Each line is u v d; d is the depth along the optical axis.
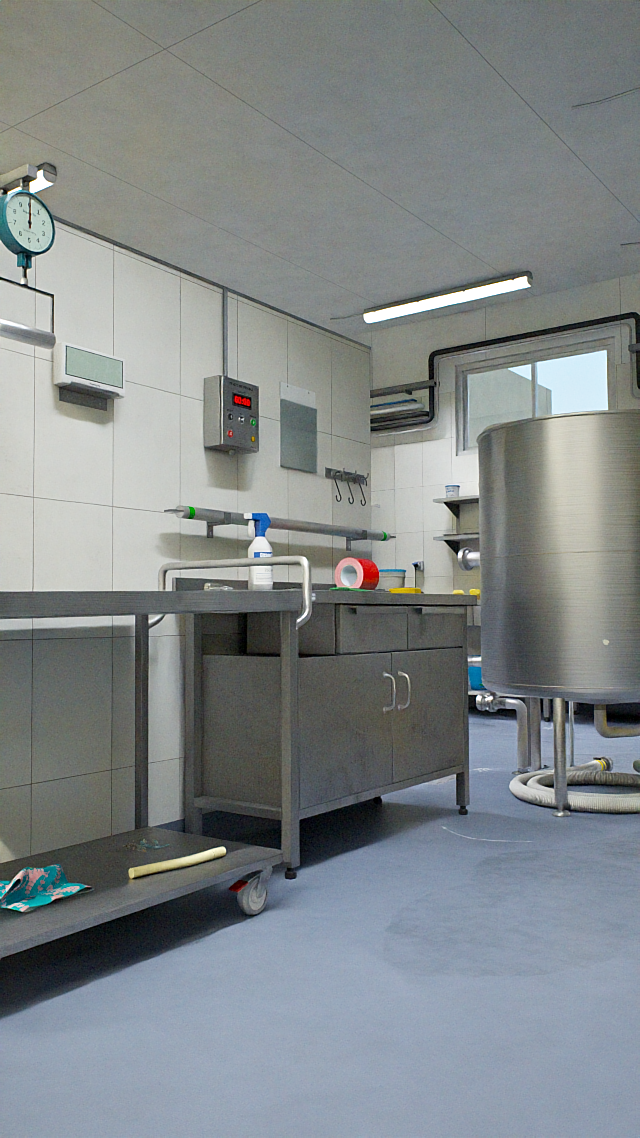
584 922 2.382
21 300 2.638
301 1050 1.689
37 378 2.673
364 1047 1.699
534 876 2.804
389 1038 1.735
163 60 4.428
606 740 5.825
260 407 3.474
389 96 4.747
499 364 7.964
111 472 2.883
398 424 8.375
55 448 2.715
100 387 2.793
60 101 4.773
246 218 6.189
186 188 5.751
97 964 2.115
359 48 4.344
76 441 2.778
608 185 5.748
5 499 2.574
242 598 2.344
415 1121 1.449
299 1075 1.597
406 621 3.356
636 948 2.194
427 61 4.450
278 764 2.873
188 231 6.392
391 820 3.585
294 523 3.485
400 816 3.656
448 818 3.614
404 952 2.178
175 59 4.421
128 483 2.937
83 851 2.535
